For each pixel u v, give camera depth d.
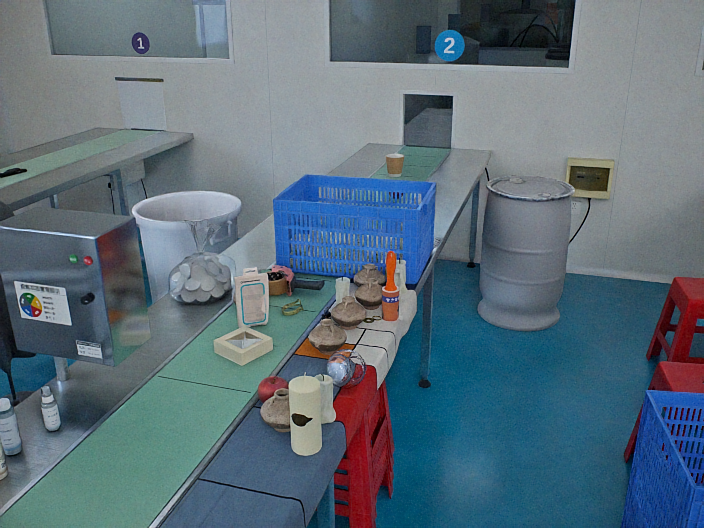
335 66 4.502
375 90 4.486
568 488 2.575
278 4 4.472
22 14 5.074
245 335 2.075
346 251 2.443
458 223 4.645
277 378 1.727
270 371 1.893
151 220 3.370
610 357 3.476
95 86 5.109
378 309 2.244
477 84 4.279
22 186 3.675
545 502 2.506
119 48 6.738
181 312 2.240
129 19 6.838
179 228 3.351
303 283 2.342
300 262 2.535
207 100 4.875
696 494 1.613
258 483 1.466
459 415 3.018
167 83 4.921
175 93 4.931
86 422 1.676
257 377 1.865
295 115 4.716
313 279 2.484
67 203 5.586
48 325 1.701
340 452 1.641
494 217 3.628
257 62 4.660
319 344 1.932
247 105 4.797
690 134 4.018
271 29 4.547
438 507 2.487
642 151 4.131
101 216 1.697
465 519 2.430
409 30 8.028
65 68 5.131
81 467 1.519
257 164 4.940
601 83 4.063
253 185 5.011
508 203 3.545
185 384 1.834
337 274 2.482
